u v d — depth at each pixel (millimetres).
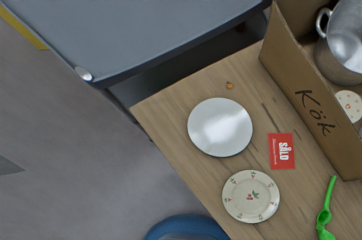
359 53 866
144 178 1550
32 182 1405
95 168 1464
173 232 1478
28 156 1389
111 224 1538
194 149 790
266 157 851
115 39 735
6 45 1348
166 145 767
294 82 729
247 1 804
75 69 700
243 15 795
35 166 1398
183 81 747
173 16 760
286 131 855
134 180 1536
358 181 952
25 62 1358
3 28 1345
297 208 907
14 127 1369
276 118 840
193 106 768
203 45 1084
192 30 774
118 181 1511
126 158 1503
